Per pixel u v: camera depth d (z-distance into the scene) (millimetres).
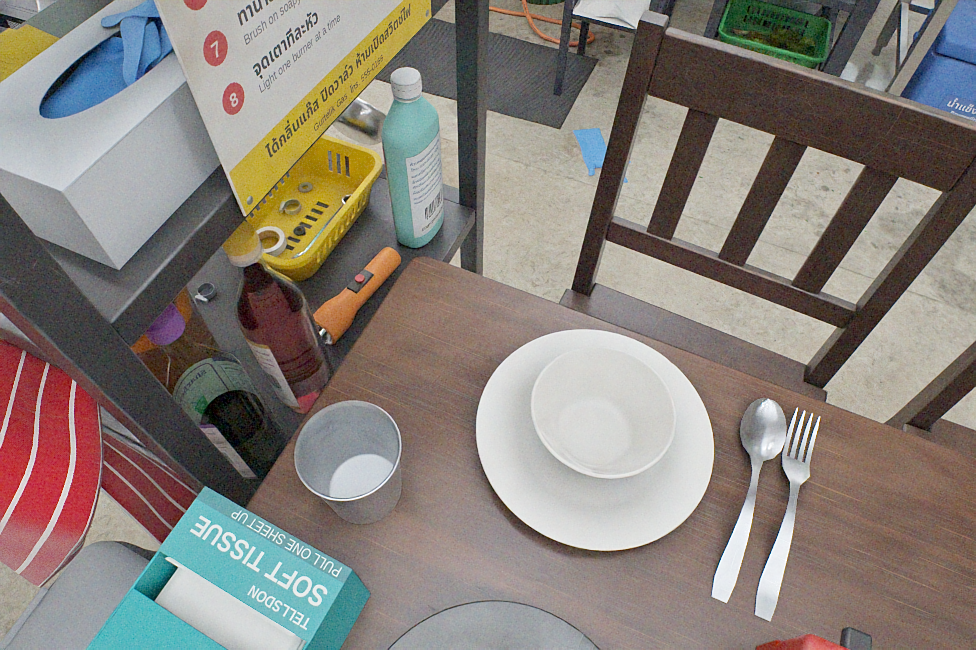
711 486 508
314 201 970
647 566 472
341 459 508
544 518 476
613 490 500
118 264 383
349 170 966
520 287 1563
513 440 520
